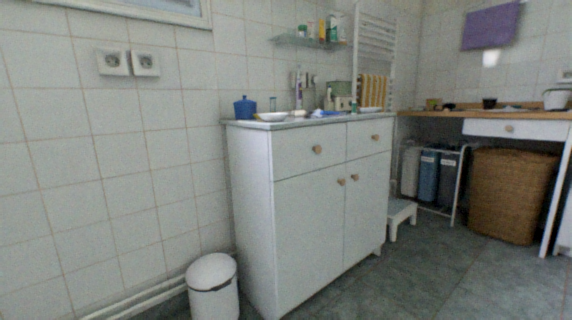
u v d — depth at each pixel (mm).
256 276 1001
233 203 1072
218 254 1014
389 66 1811
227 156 1091
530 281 1172
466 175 1794
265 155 790
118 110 812
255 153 841
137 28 809
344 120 948
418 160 1876
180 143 955
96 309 864
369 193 1173
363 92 1517
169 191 957
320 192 940
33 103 686
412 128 2054
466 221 1758
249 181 912
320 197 945
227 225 1149
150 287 970
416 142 2058
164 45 866
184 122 951
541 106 1531
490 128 1425
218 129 1044
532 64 1543
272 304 925
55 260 771
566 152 1204
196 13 910
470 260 1337
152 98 869
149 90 859
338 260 1096
